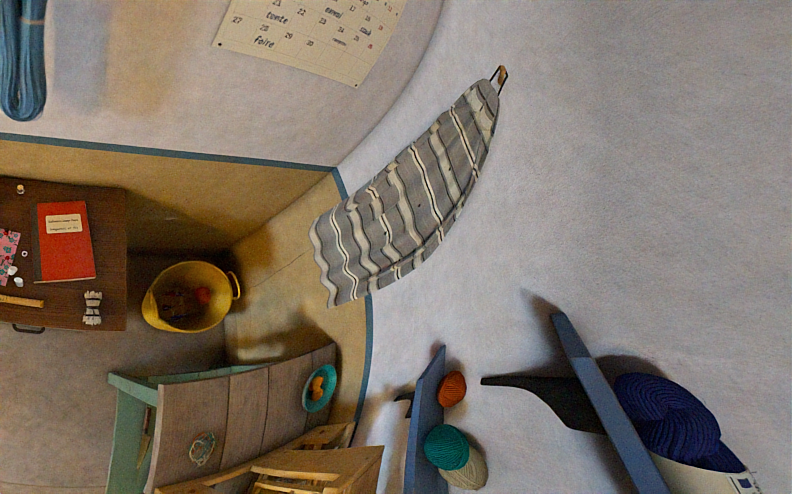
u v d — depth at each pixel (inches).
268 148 28.53
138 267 58.03
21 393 42.06
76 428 37.85
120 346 47.93
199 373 37.85
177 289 54.44
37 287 29.51
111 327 26.93
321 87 20.66
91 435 36.85
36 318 27.43
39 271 29.81
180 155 31.20
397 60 15.19
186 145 29.72
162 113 26.45
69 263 30.46
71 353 47.17
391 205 17.45
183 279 52.45
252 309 42.08
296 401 17.06
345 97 20.77
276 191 35.68
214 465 14.30
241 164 31.39
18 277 30.11
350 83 19.19
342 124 23.62
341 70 18.47
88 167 34.79
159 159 32.17
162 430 18.35
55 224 33.28
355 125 23.26
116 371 44.87
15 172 37.34
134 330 49.84
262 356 34.73
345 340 19.17
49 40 21.60
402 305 11.62
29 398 41.52
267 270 41.07
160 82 23.62
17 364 45.54
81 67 23.37
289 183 33.79
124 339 48.78
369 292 17.34
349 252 23.44
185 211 42.09
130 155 32.11
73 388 42.92
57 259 30.71
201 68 21.84
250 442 15.22
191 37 19.77
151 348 47.43
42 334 49.35
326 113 22.96
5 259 31.20
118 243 32.86
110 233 33.63
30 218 33.67
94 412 39.86
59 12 19.63
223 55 20.49
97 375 44.47
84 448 35.09
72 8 19.27
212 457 15.14
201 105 24.99
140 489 23.95
